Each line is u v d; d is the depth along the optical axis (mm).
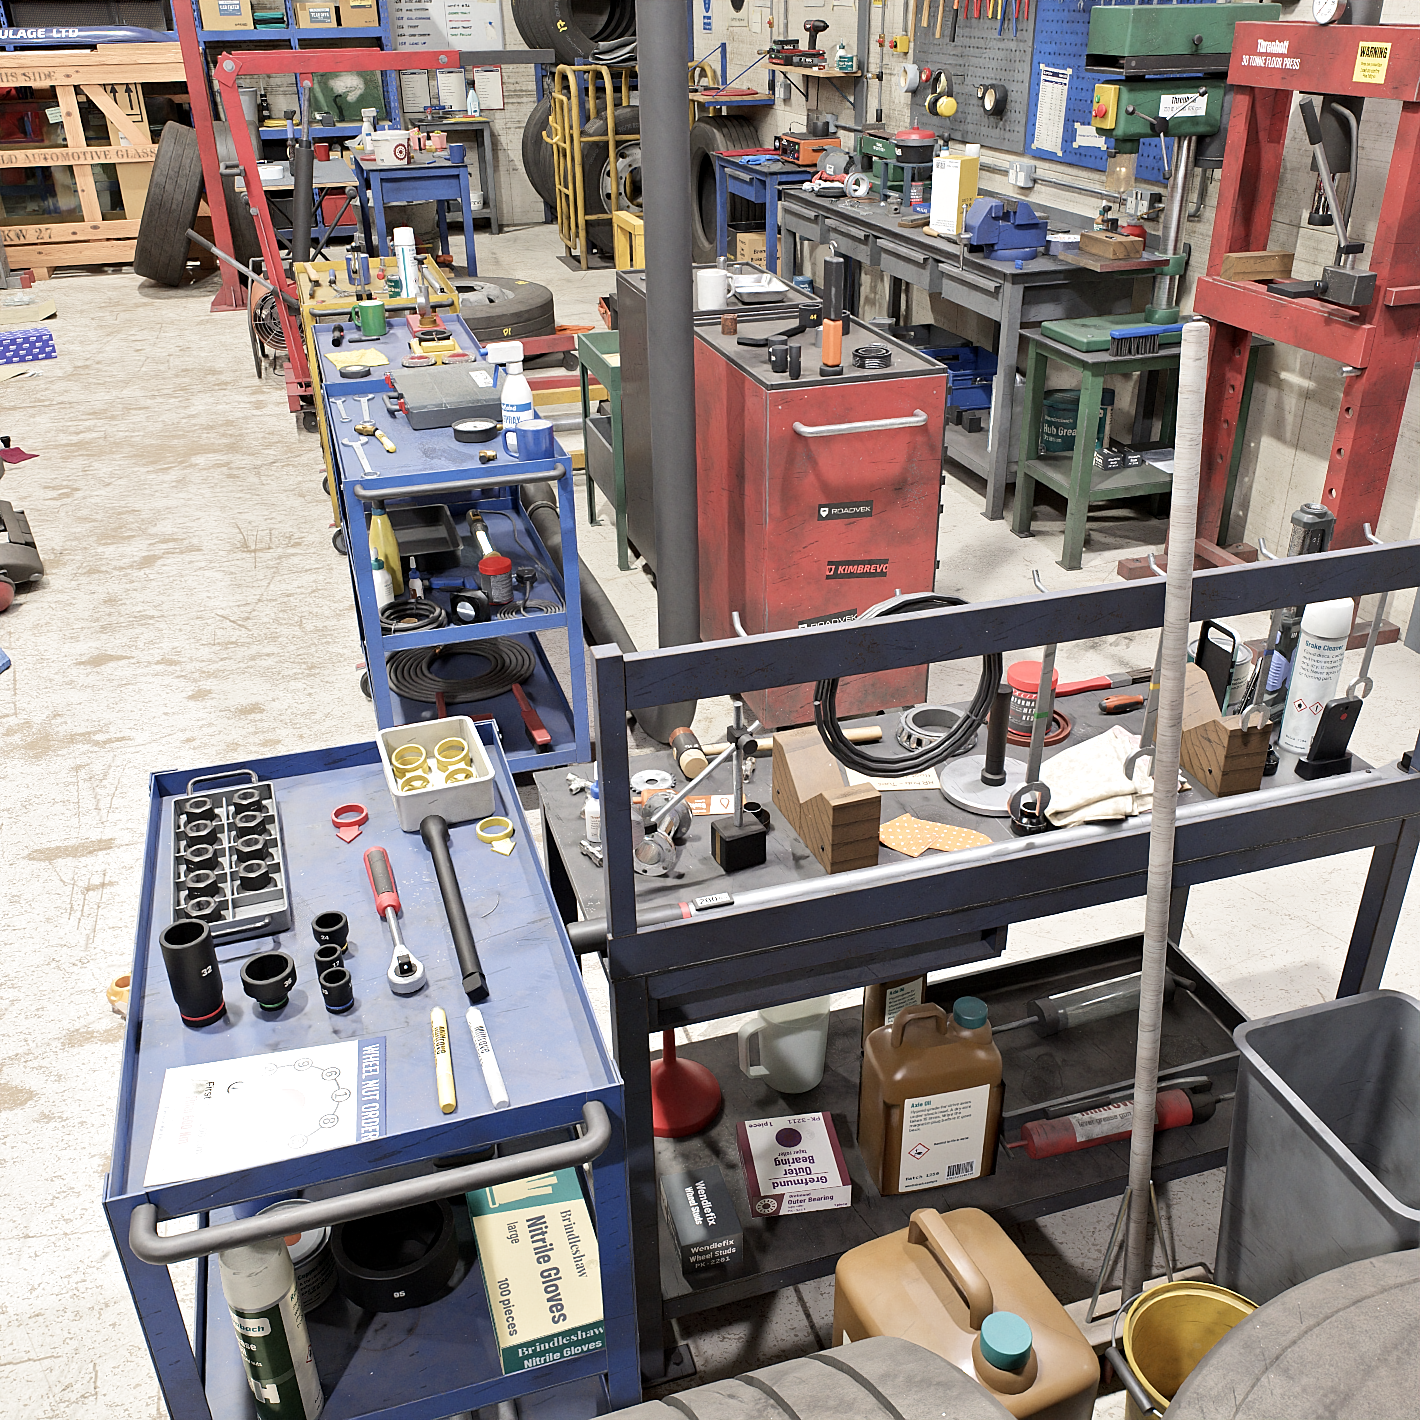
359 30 9901
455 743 1835
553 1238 1502
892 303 6963
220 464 5764
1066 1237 2174
